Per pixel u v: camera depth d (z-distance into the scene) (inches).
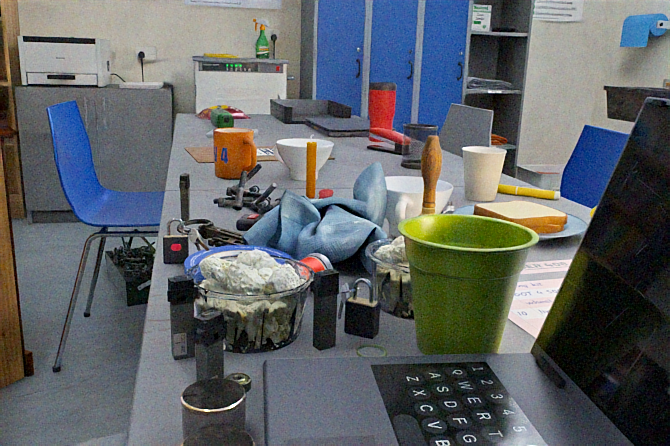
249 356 21.56
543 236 34.72
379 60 148.43
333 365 19.72
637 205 18.11
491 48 171.51
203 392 16.85
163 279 28.45
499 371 19.71
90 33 149.50
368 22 145.63
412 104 152.97
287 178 52.16
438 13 148.67
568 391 18.53
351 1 143.56
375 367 19.66
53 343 85.44
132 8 150.12
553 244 35.99
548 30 174.63
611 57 174.93
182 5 152.37
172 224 37.38
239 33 156.90
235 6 154.55
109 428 66.89
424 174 30.98
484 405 17.72
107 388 74.69
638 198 18.16
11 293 72.87
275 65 139.02
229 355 21.59
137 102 138.60
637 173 18.55
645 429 15.26
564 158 185.94
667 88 149.49
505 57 168.52
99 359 81.52
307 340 22.91
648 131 18.66
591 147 74.13
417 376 19.19
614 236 18.68
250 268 21.74
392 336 23.48
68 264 116.33
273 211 32.32
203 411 16.05
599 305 18.36
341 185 50.13
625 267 17.78
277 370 19.29
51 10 146.46
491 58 172.24
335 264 31.28
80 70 134.57
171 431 17.19
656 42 158.02
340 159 62.46
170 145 142.49
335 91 148.01
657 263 16.61
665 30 152.92
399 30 147.66
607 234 19.02
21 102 133.49
